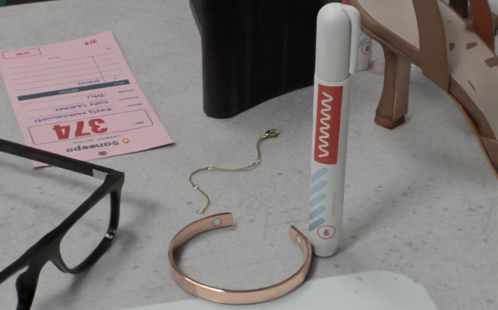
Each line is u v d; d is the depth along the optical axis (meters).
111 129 0.630
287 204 0.568
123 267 0.524
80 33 0.737
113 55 0.705
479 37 0.594
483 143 0.572
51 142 0.618
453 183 0.584
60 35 0.735
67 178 0.588
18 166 0.598
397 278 0.516
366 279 0.515
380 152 0.610
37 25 0.748
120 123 0.635
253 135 0.625
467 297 0.504
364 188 0.580
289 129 0.631
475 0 0.587
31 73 0.688
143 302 0.502
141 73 0.688
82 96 0.663
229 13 0.602
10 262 0.526
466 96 0.567
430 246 0.537
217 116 0.639
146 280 0.515
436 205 0.567
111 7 0.772
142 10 0.767
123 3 0.777
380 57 0.706
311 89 0.670
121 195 0.575
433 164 0.600
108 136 0.623
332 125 0.483
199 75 0.685
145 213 0.561
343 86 0.473
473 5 0.591
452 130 0.630
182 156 0.607
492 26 0.588
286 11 0.632
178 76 0.684
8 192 0.577
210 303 0.501
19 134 0.627
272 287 0.498
